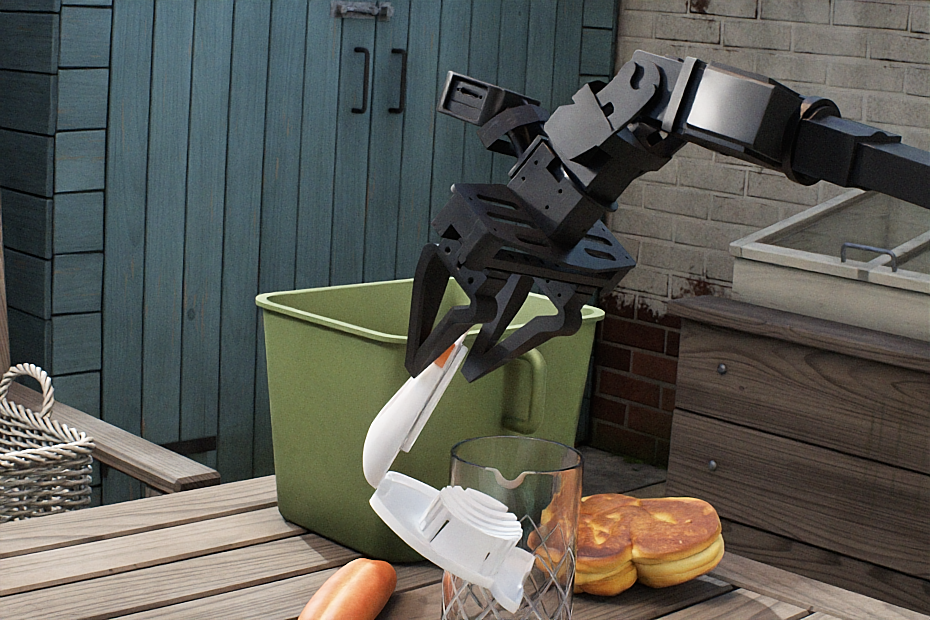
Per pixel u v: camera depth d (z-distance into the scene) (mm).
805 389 3057
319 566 1272
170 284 3410
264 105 3507
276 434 1361
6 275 3316
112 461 1855
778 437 3117
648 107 854
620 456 4398
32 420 1856
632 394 4374
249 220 3531
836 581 3030
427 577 1263
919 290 2965
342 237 3727
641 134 914
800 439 3074
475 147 3980
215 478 1795
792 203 3947
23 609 1124
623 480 4174
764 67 3969
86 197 3229
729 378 3190
